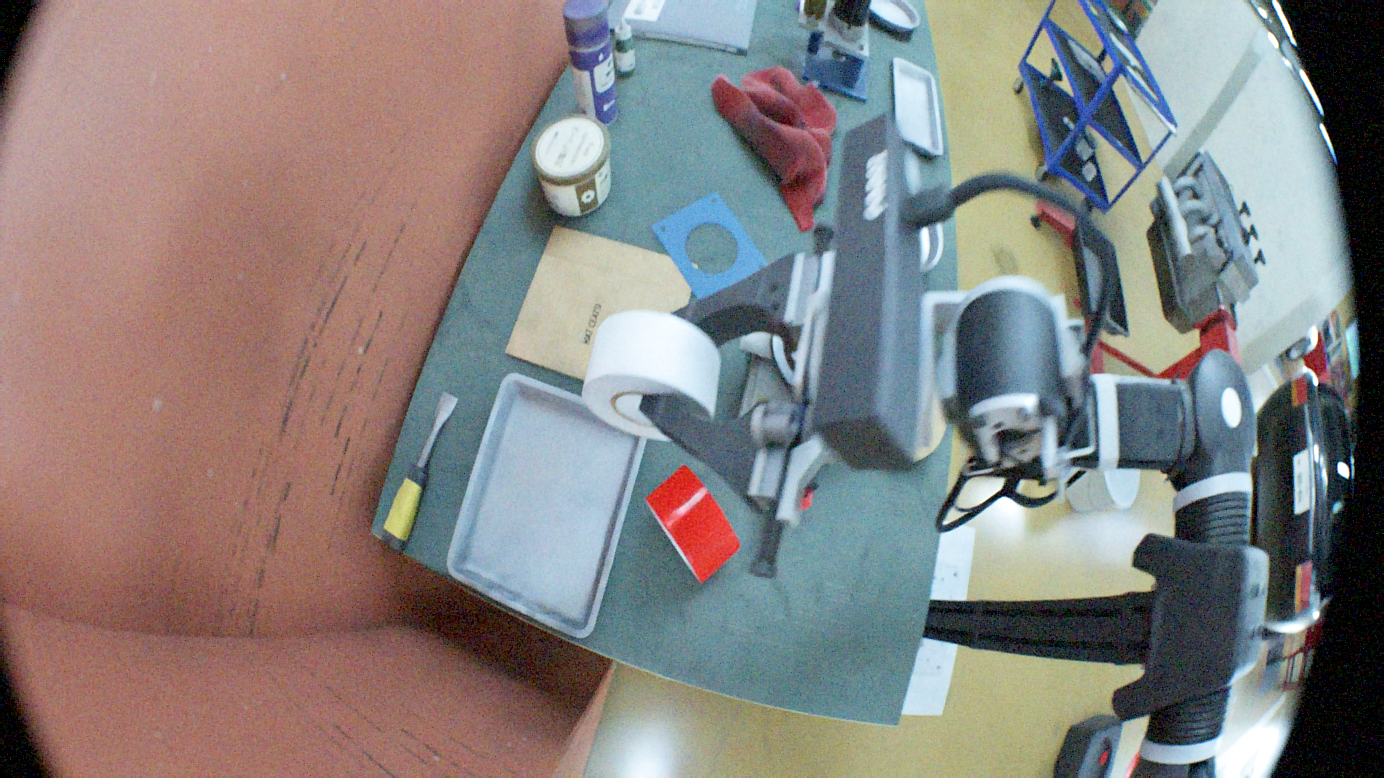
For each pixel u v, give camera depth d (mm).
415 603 715
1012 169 1717
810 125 708
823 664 488
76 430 114
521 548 536
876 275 136
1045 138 1560
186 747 126
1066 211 111
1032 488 1291
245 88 224
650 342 260
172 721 131
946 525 292
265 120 259
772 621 507
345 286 433
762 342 518
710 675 491
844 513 541
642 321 266
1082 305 1338
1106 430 247
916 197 149
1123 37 1051
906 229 147
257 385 327
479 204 671
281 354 355
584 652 1077
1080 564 1184
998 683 1100
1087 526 1224
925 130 724
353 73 343
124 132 118
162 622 196
